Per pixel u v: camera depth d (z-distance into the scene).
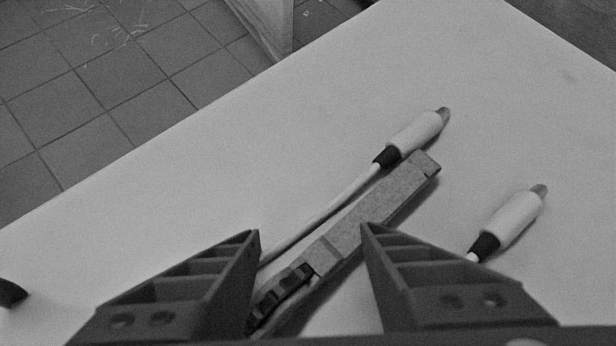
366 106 0.190
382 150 0.179
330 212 0.160
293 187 0.169
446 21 0.219
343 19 1.364
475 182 0.173
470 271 0.091
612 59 1.175
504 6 0.227
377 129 0.184
